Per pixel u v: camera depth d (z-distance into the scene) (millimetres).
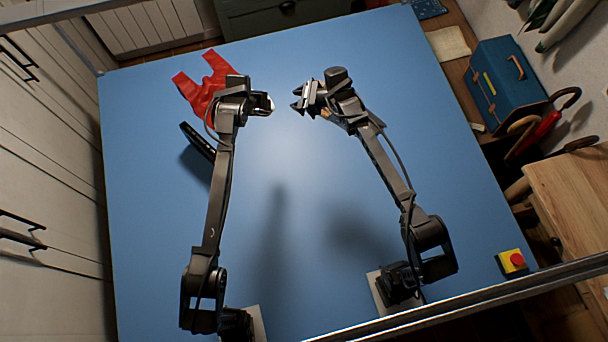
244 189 1523
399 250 1416
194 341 1326
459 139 1572
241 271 1407
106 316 1618
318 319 1339
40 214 1371
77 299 1448
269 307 1358
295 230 1456
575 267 426
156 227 1478
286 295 1371
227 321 1035
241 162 1566
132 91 1709
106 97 1702
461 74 2066
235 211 1491
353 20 1814
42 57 1696
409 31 1780
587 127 1622
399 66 1711
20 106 1434
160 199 1519
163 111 1666
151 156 1589
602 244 1373
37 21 569
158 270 1418
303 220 1469
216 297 827
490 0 1991
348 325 1328
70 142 1730
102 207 1862
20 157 1345
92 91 2114
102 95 1706
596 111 1558
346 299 1360
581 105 1621
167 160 1580
